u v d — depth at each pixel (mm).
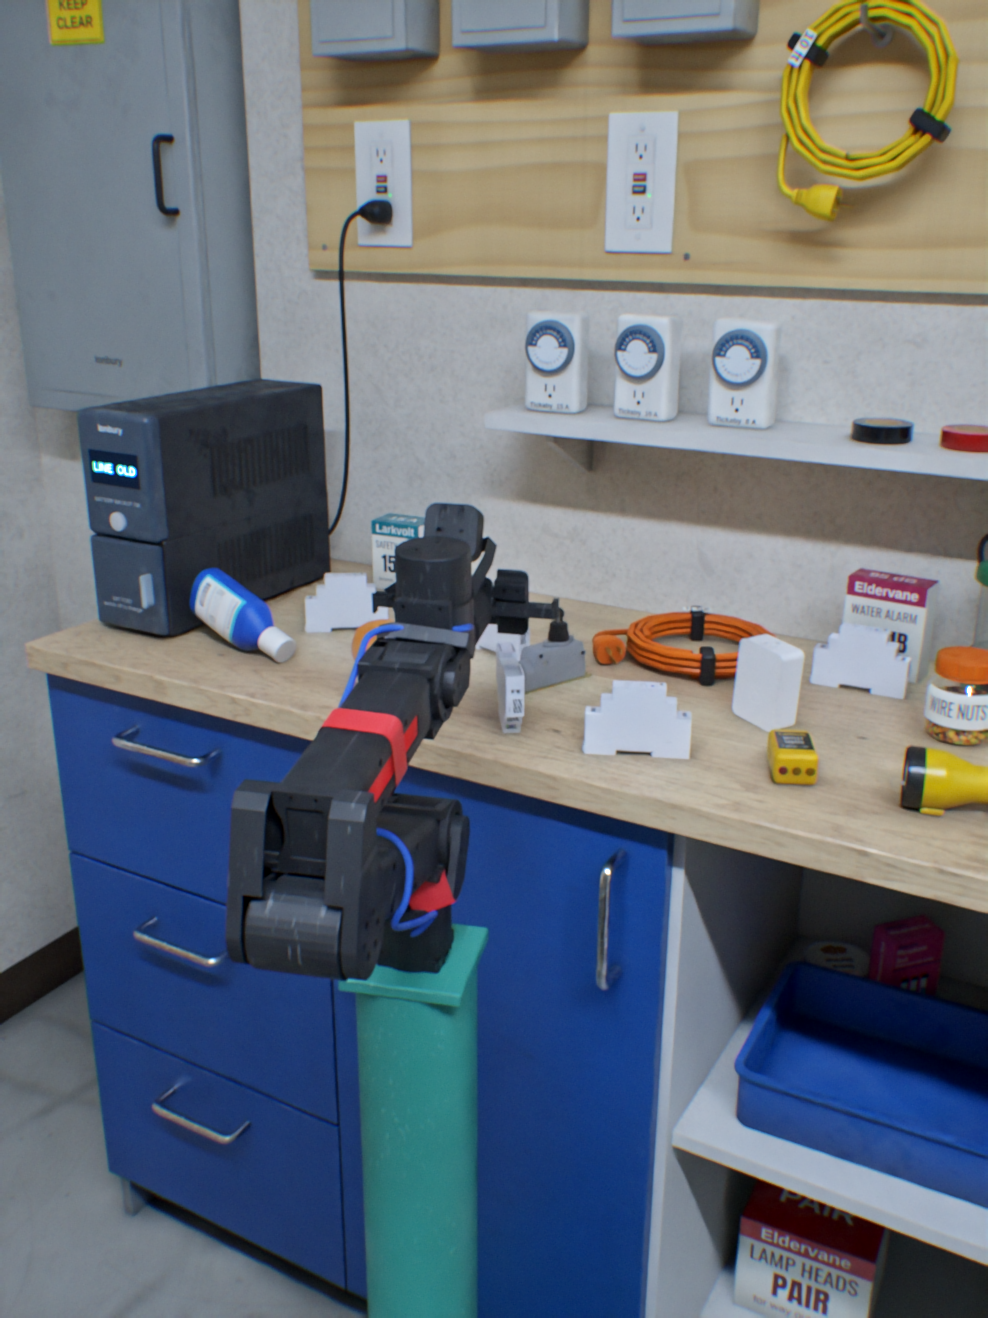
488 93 1502
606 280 1498
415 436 1722
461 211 1566
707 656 1356
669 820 1111
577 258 1508
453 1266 1121
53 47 1684
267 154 1706
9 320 2009
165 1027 1617
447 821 1008
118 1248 1770
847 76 1300
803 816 1077
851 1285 1465
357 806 744
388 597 1131
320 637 1516
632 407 1453
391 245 1626
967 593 1413
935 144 1278
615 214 1463
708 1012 1332
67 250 1780
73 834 1593
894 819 1073
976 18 1227
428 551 996
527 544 1683
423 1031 1022
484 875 1270
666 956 1205
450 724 1264
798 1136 1263
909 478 1407
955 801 1068
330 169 1643
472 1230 1134
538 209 1514
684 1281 1445
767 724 1248
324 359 1760
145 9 1591
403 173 1586
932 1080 1359
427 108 1548
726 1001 1389
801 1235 1479
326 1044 1469
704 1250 1504
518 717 1226
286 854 777
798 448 1329
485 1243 1434
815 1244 1470
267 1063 1534
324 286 1723
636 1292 1337
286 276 1750
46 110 1723
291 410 1618
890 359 1380
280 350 1793
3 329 2002
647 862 1166
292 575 1681
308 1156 1548
